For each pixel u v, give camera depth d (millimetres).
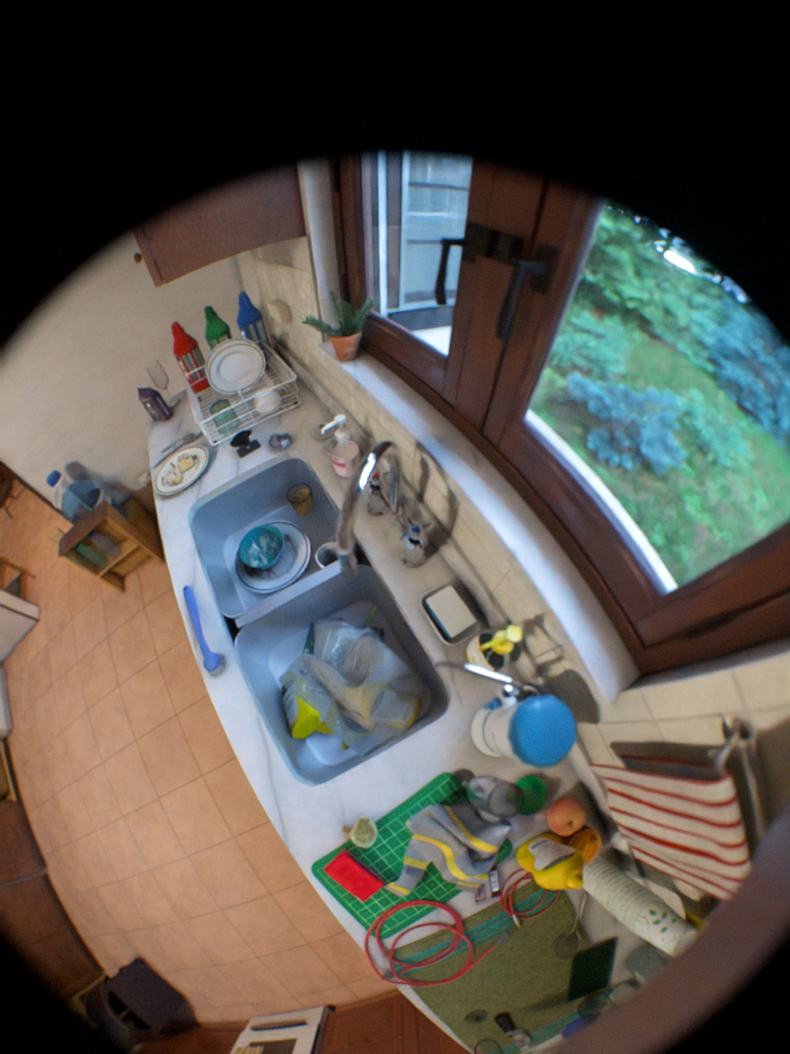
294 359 829
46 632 1582
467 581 668
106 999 556
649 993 58
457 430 505
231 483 787
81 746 1410
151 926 1150
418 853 565
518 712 419
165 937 1139
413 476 649
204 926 1194
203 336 952
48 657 1538
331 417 830
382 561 712
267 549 936
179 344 671
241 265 658
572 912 520
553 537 455
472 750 620
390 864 561
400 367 518
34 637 1571
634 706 372
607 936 496
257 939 1198
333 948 1207
